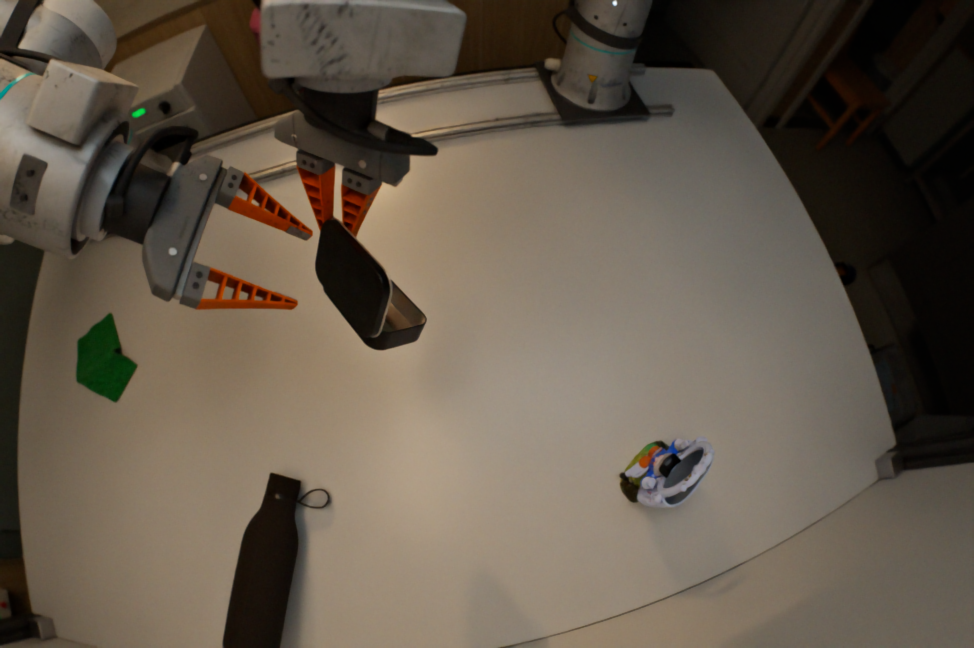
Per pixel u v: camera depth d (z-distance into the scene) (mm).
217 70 1008
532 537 469
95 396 524
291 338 560
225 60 1060
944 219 1039
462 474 498
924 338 1267
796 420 508
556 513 479
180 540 455
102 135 152
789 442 497
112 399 515
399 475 497
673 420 516
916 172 1668
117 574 426
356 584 447
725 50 1807
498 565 458
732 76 1838
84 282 600
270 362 548
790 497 469
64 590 402
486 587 448
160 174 201
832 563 321
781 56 1479
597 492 487
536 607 437
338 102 212
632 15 496
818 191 1728
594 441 509
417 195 640
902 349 1415
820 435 497
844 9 1063
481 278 589
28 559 410
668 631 347
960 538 200
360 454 506
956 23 939
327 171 278
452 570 456
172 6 819
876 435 490
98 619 393
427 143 234
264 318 571
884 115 1733
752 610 316
